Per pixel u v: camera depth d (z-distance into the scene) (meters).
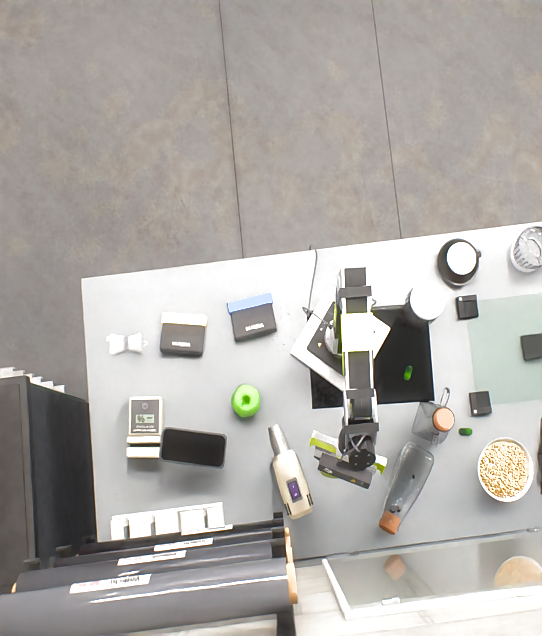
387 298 2.205
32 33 3.279
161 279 2.213
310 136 3.215
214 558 1.373
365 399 1.722
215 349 2.185
